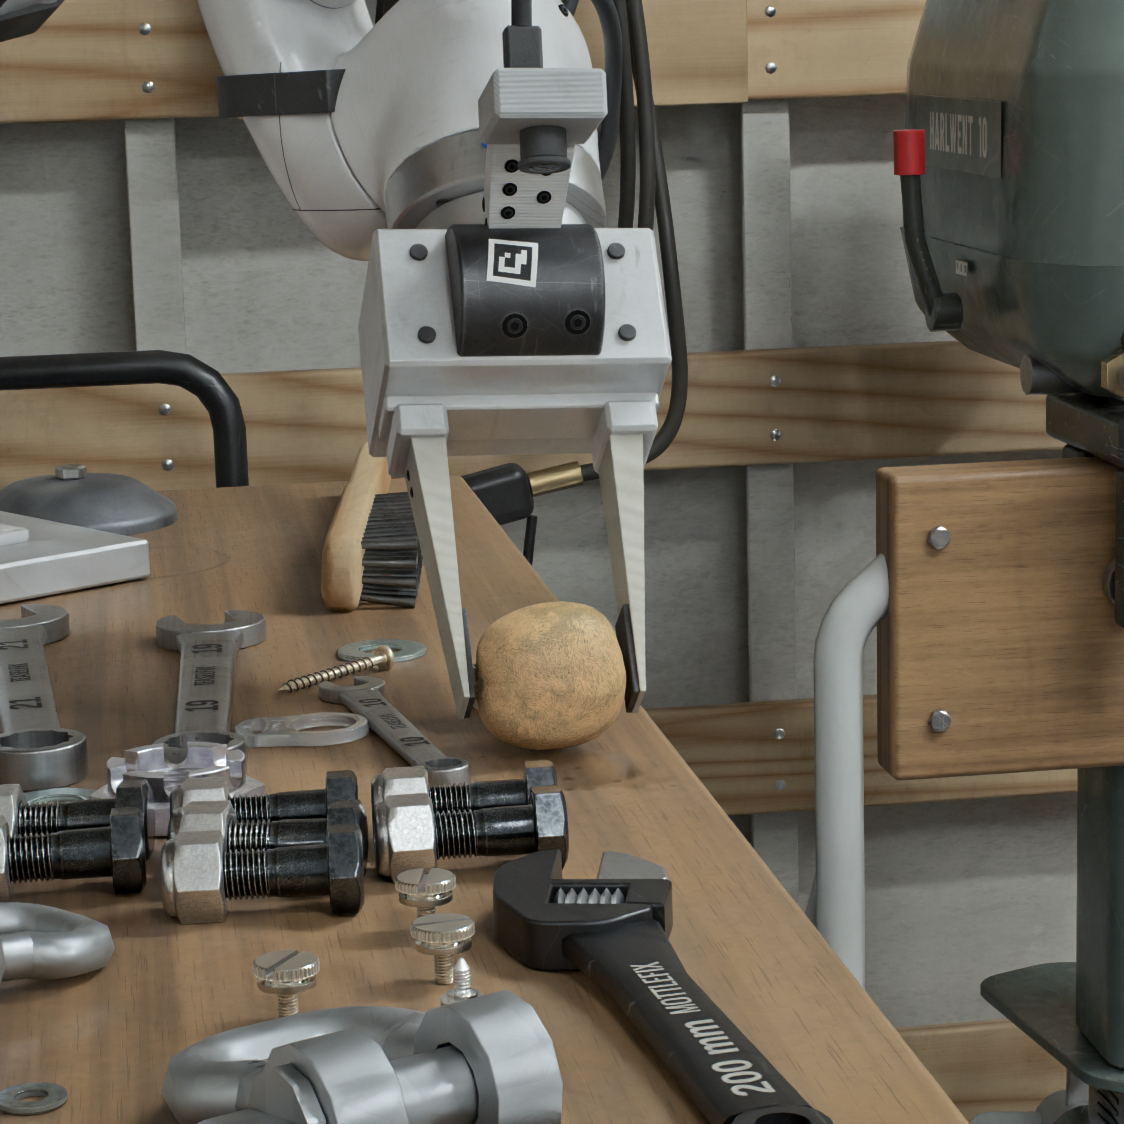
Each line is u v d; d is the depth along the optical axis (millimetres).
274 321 2415
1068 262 1834
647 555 2501
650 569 2503
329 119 1042
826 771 1883
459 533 1344
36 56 2259
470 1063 598
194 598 1210
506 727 926
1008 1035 2536
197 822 800
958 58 2000
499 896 745
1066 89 1820
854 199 2472
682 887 796
